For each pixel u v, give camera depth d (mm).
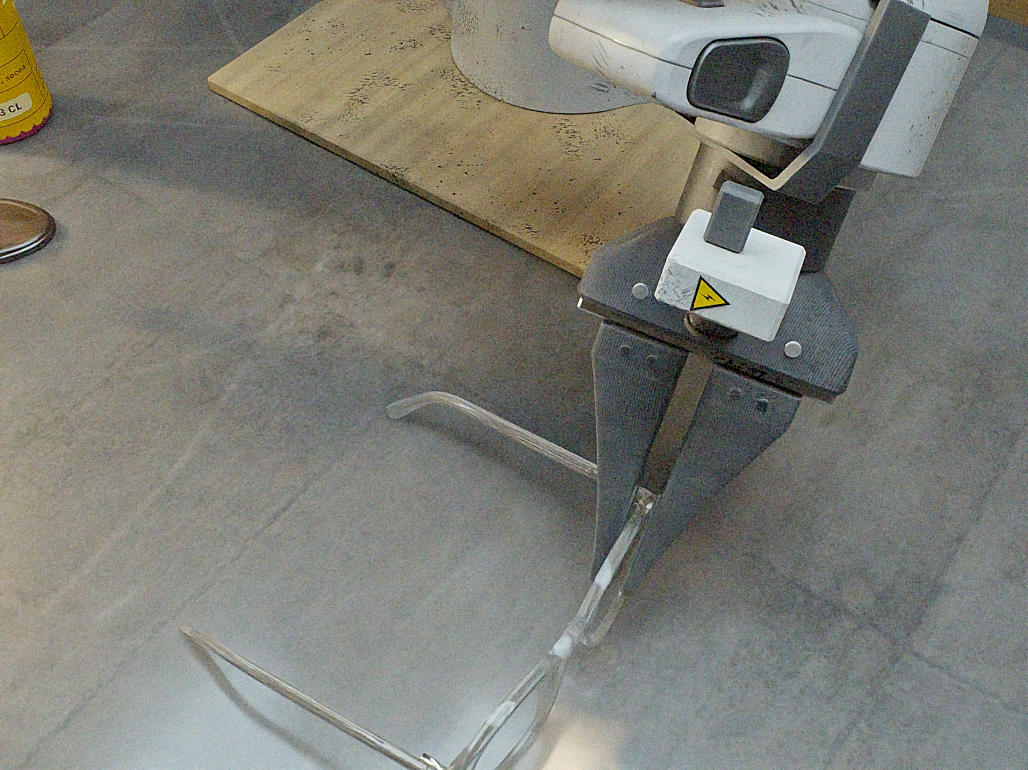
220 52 722
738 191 324
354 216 624
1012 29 728
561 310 578
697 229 340
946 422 530
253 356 562
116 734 442
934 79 348
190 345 567
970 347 558
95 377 556
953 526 495
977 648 459
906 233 609
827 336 391
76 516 505
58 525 503
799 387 408
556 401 541
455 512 503
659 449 523
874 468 514
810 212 374
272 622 471
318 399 545
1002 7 2256
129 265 603
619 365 417
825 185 354
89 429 536
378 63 695
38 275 600
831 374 395
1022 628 464
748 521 498
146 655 463
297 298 586
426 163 636
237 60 699
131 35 735
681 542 492
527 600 476
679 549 490
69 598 480
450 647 463
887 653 458
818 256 385
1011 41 720
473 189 622
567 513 502
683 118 395
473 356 560
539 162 635
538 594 477
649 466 517
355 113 665
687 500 426
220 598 479
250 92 679
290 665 459
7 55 632
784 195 370
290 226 620
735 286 322
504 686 452
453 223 619
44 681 457
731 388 408
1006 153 648
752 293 321
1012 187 630
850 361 394
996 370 549
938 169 640
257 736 441
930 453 519
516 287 589
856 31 334
